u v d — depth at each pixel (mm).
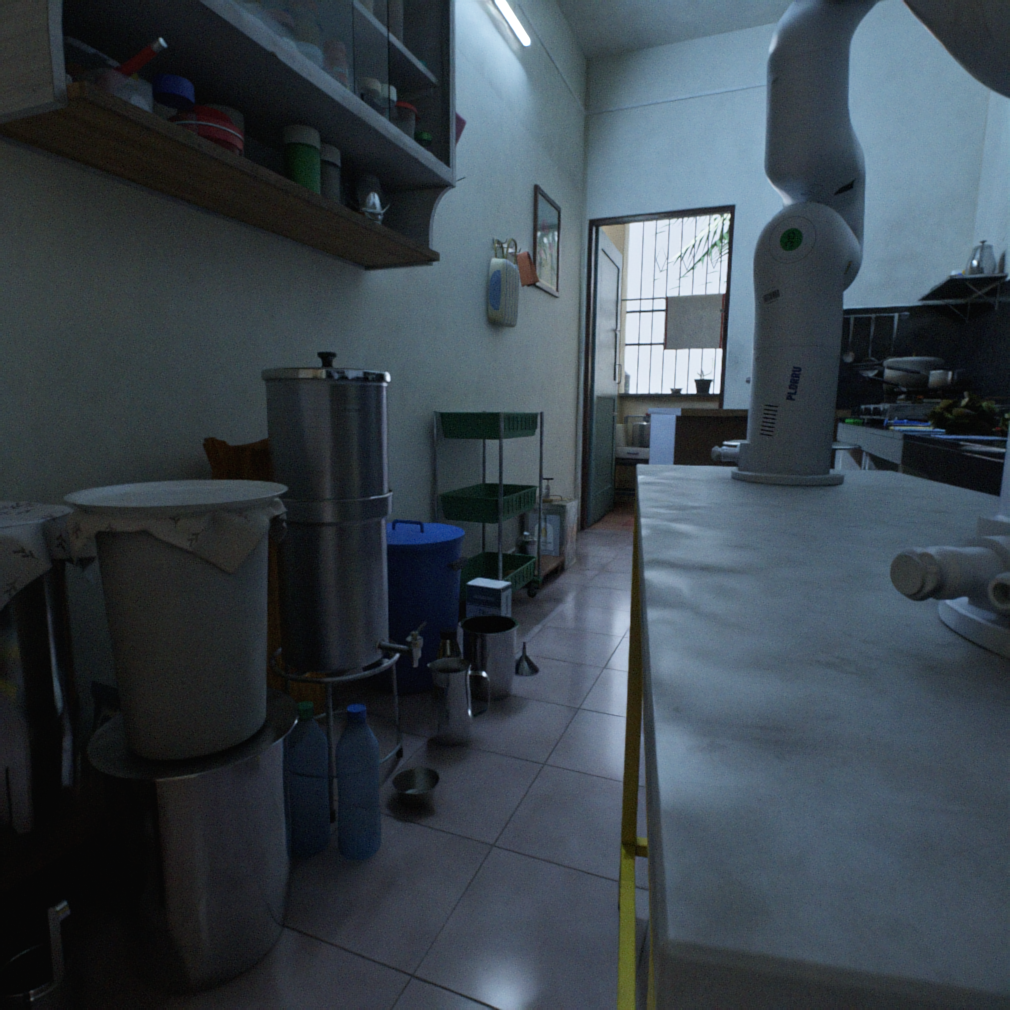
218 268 1452
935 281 3458
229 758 883
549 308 3635
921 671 204
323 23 1491
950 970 95
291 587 1275
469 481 2785
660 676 199
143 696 859
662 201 3924
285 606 1296
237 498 922
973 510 543
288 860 1002
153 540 813
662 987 101
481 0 2590
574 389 4218
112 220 1214
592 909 1072
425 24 1783
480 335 2792
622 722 1713
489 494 2861
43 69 887
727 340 3900
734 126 3721
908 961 96
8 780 883
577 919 1050
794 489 676
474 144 2615
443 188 1829
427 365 2374
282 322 1654
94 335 1196
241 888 912
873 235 3536
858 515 511
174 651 846
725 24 3594
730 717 172
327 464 1217
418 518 2387
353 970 951
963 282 2939
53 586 922
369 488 1270
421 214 1865
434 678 1583
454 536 1879
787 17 702
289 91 1285
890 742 160
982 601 226
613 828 1279
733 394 3921
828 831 126
